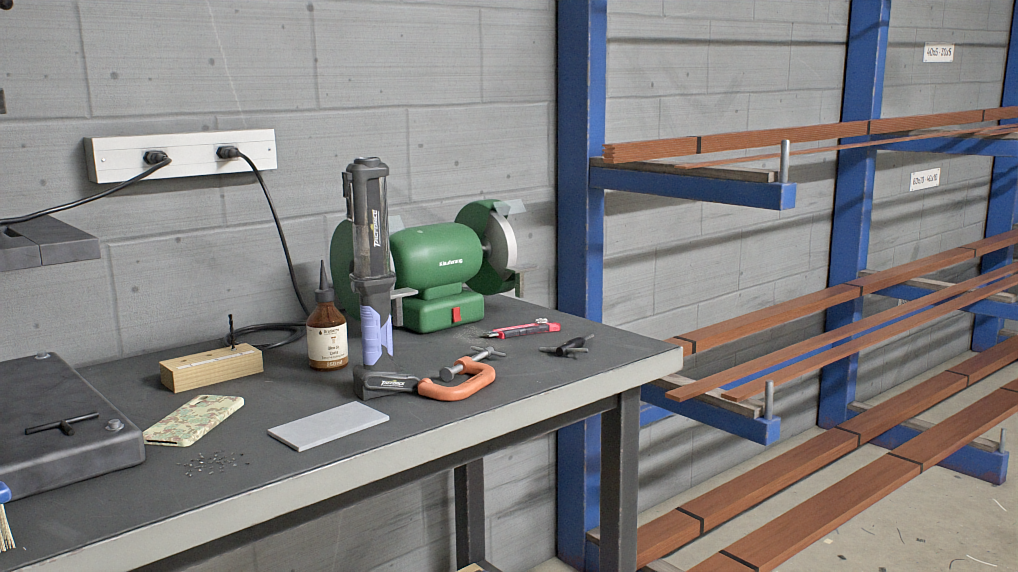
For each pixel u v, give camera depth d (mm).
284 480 1001
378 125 1701
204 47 1456
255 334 1562
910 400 2900
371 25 1654
